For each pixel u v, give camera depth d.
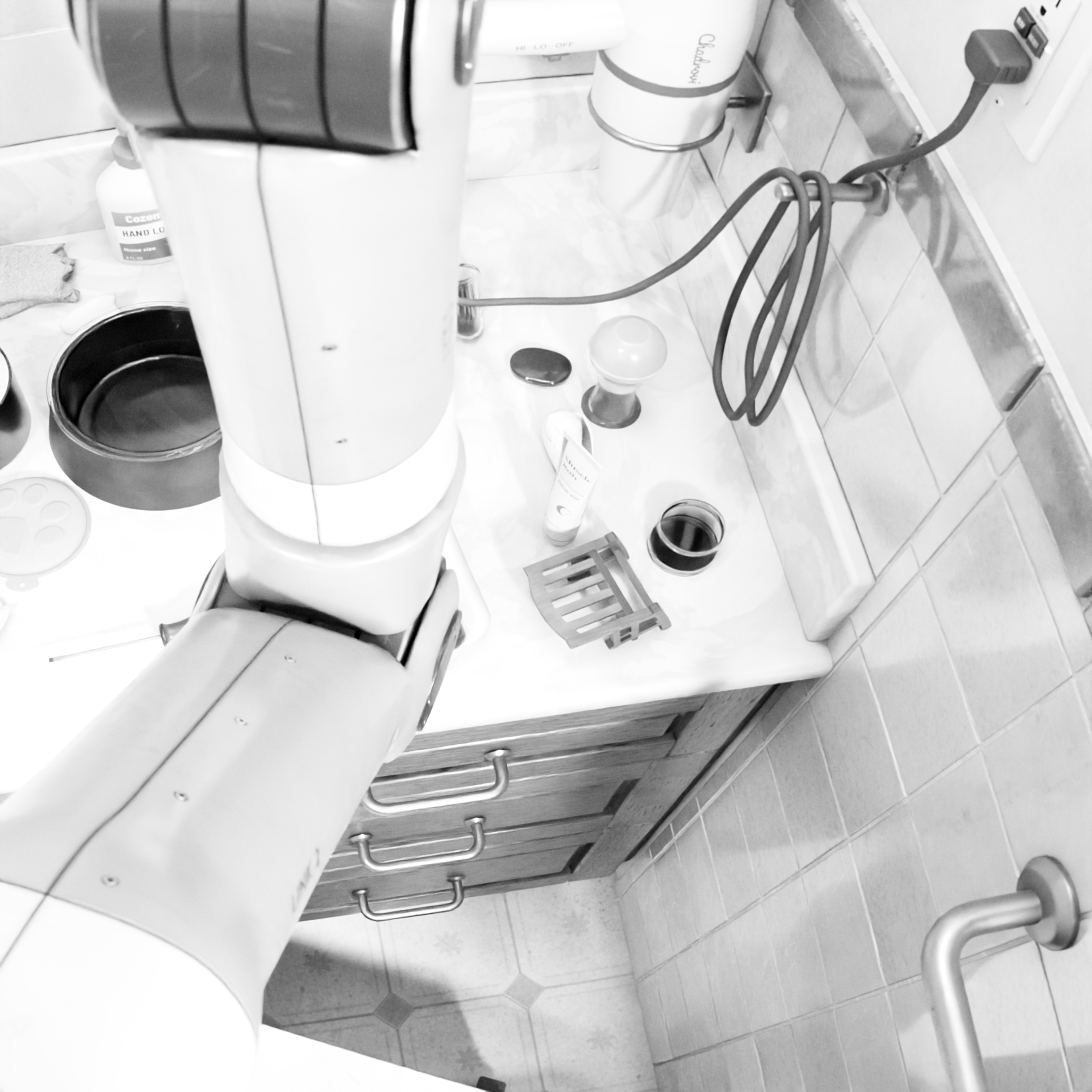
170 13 0.236
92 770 0.395
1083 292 0.515
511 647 0.893
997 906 0.622
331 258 0.307
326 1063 1.340
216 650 0.480
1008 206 0.553
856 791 0.869
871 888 0.868
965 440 0.638
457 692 0.886
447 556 0.874
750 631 0.886
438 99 0.255
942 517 0.681
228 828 0.388
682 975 1.403
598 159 1.006
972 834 0.710
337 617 0.536
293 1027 1.650
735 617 0.890
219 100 0.254
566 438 0.815
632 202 0.845
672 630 0.890
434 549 0.512
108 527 0.941
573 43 0.703
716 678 0.876
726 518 0.913
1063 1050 0.634
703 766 1.121
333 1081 1.334
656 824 1.414
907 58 0.599
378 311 0.337
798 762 0.970
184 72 0.247
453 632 0.582
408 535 0.493
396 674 0.533
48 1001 0.309
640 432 0.939
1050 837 0.624
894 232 0.655
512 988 1.646
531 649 0.892
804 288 0.787
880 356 0.710
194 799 0.390
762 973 1.130
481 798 0.987
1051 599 0.588
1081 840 0.594
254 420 0.409
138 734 0.418
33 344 0.996
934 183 0.592
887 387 0.710
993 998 0.707
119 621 0.918
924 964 0.623
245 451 0.441
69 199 0.986
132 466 0.902
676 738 1.037
